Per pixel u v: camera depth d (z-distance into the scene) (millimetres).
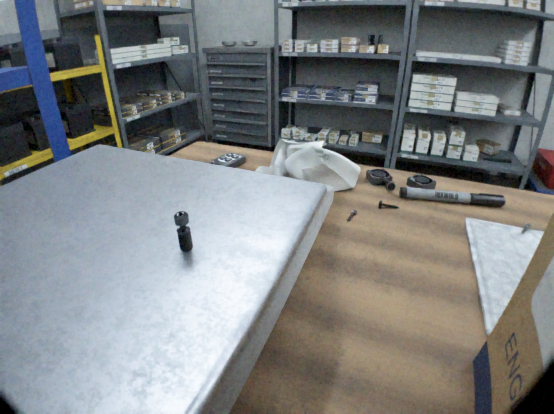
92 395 102
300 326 228
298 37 2652
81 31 2006
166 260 172
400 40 2325
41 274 160
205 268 166
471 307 233
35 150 1593
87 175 280
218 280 158
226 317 137
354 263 290
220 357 119
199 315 138
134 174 280
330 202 347
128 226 204
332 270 282
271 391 183
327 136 2555
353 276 274
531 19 1859
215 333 129
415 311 235
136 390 105
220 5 2817
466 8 1760
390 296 251
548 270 126
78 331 128
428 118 2481
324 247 312
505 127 2244
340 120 2810
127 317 136
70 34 1935
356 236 328
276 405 174
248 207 223
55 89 1922
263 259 172
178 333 129
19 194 247
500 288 243
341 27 2470
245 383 188
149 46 2084
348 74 2609
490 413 134
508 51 1707
